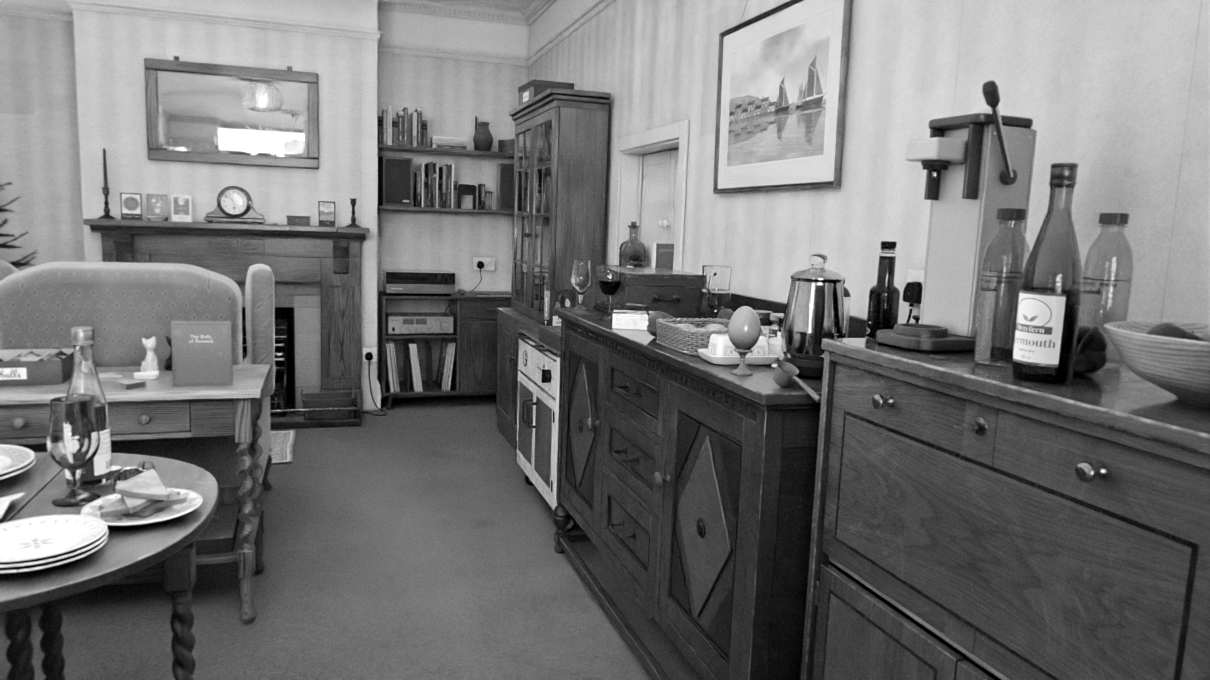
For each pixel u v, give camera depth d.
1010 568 1.133
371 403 5.262
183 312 2.678
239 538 2.429
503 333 4.686
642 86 3.584
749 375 1.742
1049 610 1.072
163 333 2.681
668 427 2.061
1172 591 0.914
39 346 2.583
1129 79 1.401
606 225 4.065
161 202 4.664
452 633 2.456
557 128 3.871
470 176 5.614
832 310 1.706
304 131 4.908
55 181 4.867
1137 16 1.386
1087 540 1.017
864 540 1.444
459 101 5.523
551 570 2.928
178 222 4.580
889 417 1.378
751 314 1.724
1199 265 1.290
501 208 5.495
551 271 3.957
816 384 1.667
